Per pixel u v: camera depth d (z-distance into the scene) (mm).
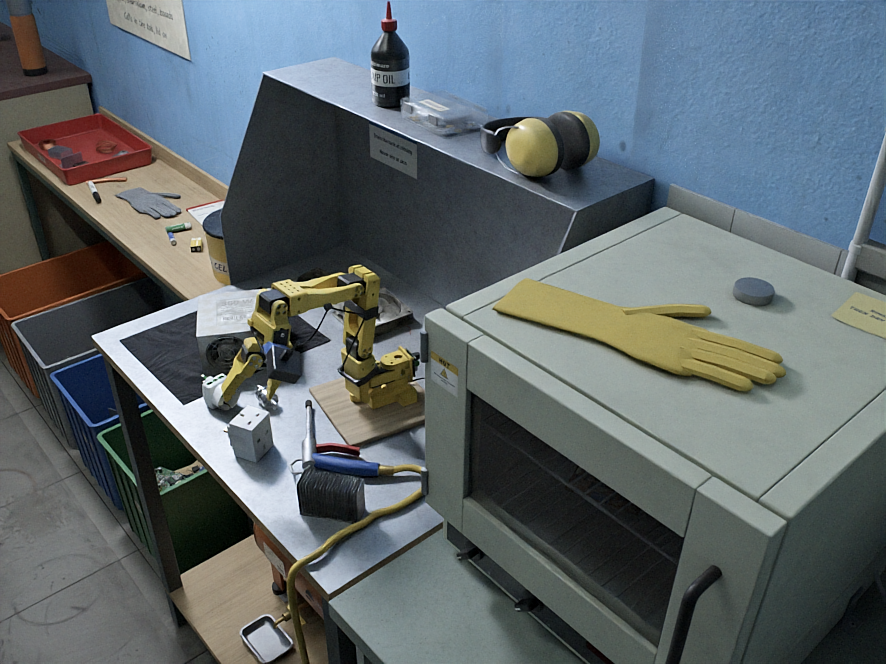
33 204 2830
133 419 1708
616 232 1080
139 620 2076
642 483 741
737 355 830
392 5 1512
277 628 1893
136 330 1627
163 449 2314
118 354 1559
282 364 1140
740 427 759
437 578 1095
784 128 1030
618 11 1152
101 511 2381
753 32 1016
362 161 1747
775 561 696
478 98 1429
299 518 1221
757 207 1098
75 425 2383
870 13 907
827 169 1008
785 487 695
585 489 1048
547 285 955
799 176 1038
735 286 945
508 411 857
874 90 933
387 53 1392
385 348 1584
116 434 2190
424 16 1458
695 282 975
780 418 770
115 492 2337
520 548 934
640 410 778
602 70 1209
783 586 747
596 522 1044
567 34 1234
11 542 2281
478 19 1361
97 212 2287
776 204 1076
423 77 1519
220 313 1516
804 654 963
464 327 892
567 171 1222
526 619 1043
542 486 1096
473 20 1371
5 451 2586
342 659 1208
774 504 679
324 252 1897
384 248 1803
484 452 1053
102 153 2633
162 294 2881
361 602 1062
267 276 1805
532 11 1269
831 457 726
